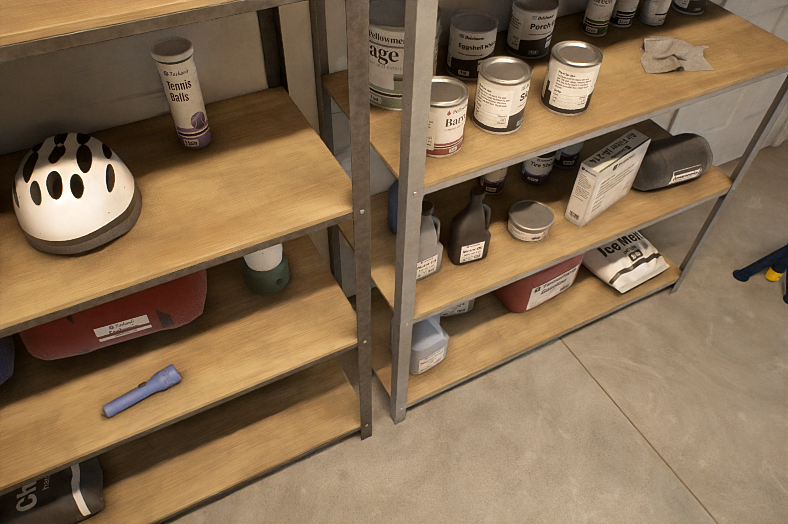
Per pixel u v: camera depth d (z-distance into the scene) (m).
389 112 1.340
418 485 1.753
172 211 1.111
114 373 1.371
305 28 1.348
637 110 1.370
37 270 1.008
